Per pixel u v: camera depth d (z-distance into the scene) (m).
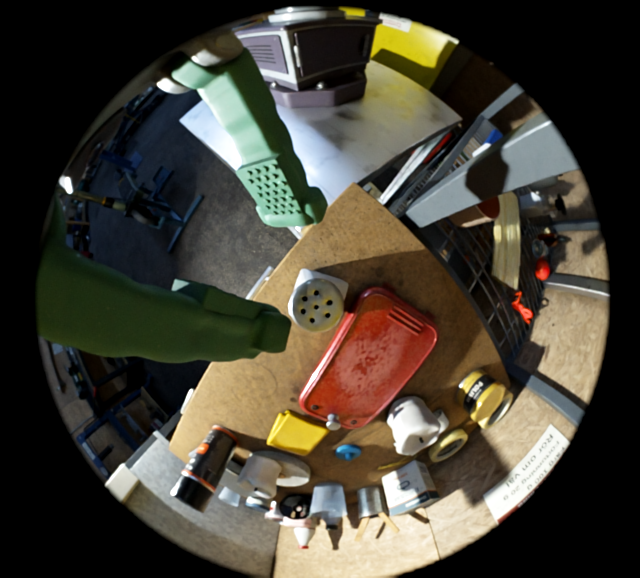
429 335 0.211
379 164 0.236
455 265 0.582
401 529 0.125
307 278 0.153
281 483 0.257
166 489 0.174
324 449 0.262
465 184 0.095
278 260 1.111
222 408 0.255
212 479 0.144
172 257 1.124
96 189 0.963
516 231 0.226
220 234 1.096
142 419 1.017
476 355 0.231
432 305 0.222
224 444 0.226
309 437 0.250
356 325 0.212
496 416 0.214
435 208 0.154
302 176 0.071
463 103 0.398
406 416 0.206
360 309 0.208
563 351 0.113
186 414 0.266
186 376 1.262
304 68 0.116
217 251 1.111
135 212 0.555
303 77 0.139
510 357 0.285
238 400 0.251
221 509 0.257
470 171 0.080
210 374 0.246
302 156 0.238
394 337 0.212
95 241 1.114
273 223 0.086
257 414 0.253
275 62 0.098
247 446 0.269
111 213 1.060
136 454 0.201
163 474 0.230
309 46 0.066
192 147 0.985
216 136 0.229
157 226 0.771
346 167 0.239
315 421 0.250
